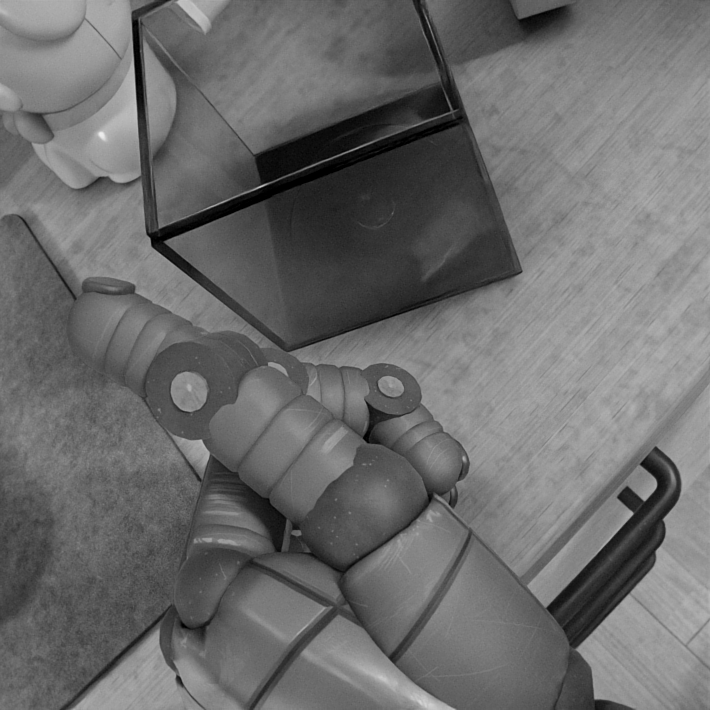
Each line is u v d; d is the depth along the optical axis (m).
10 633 0.245
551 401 0.210
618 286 0.214
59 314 0.280
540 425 0.210
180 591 0.128
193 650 0.124
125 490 0.246
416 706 0.115
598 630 0.850
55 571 0.246
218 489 0.139
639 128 0.226
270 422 0.127
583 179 0.227
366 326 0.238
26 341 0.282
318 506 0.125
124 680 0.229
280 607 0.122
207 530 0.133
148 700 0.224
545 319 0.218
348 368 0.168
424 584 0.119
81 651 0.234
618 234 0.218
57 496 0.255
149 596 0.231
